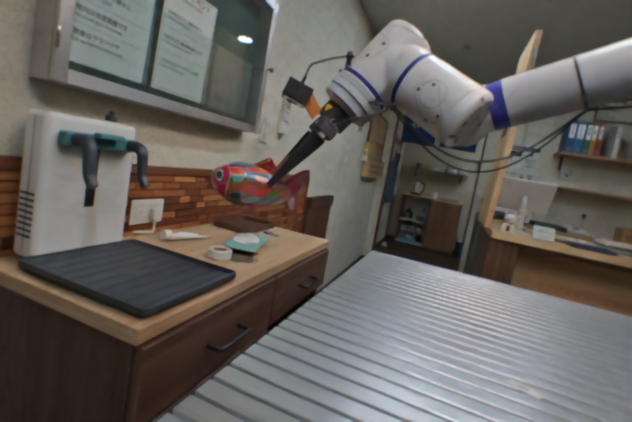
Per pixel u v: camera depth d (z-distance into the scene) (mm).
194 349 670
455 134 542
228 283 781
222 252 931
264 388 539
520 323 1014
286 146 1864
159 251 879
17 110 705
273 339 686
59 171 710
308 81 1959
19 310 642
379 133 3921
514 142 3845
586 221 3638
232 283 785
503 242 1858
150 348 557
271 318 990
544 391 673
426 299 1076
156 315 589
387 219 5952
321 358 650
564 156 3572
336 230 3107
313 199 2282
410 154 6160
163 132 1067
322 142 591
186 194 1207
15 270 663
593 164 3604
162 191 1102
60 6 672
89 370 582
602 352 910
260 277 892
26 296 628
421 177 6106
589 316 1198
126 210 989
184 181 1184
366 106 601
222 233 1215
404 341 781
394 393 584
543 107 591
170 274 742
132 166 970
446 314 981
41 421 628
